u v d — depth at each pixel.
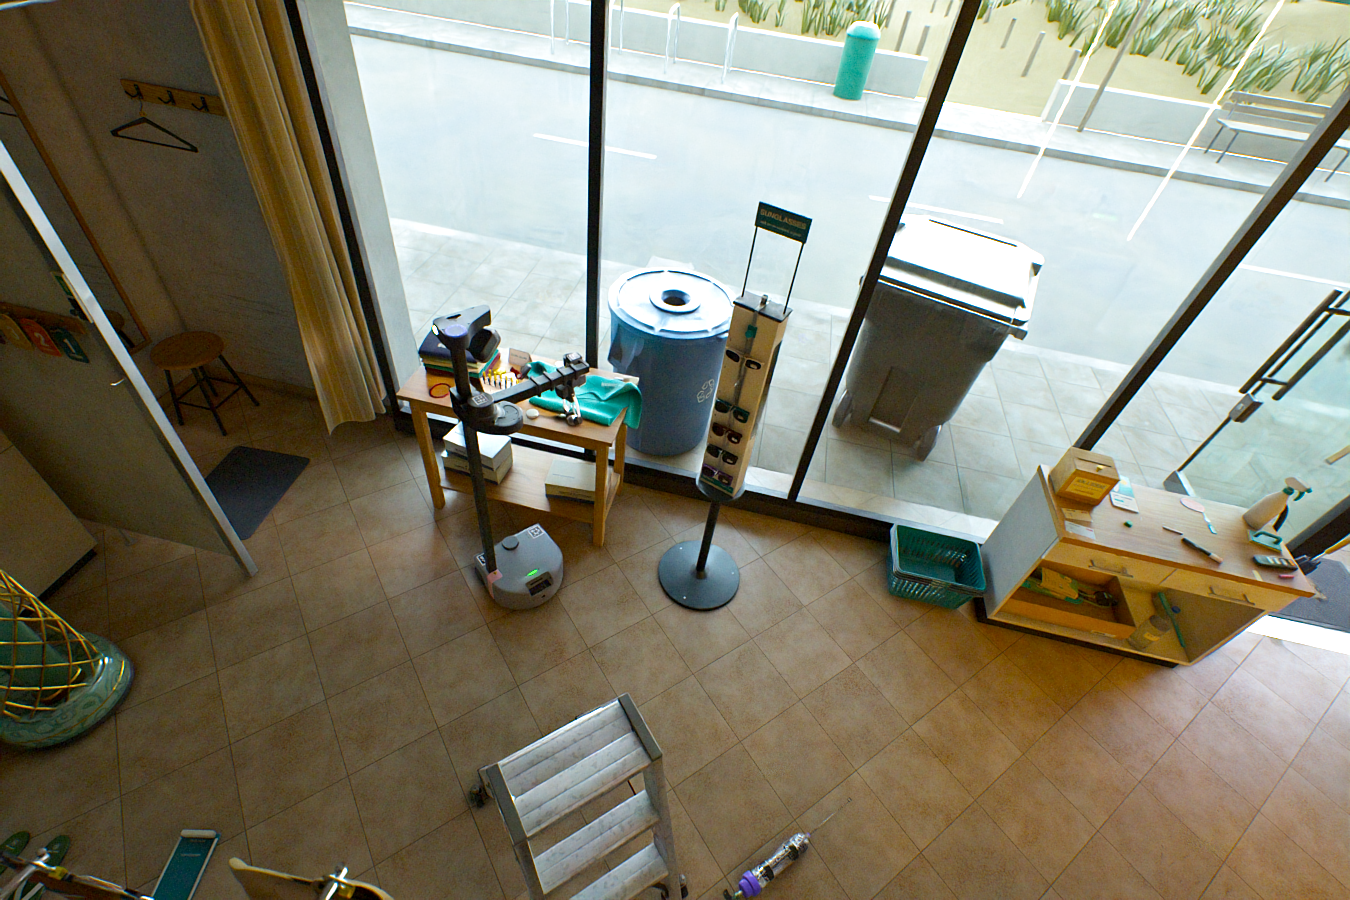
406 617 2.752
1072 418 4.305
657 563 3.092
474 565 2.977
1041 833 2.383
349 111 2.623
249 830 2.134
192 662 2.518
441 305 4.508
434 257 4.980
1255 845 2.430
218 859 2.068
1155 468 4.010
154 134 2.738
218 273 3.195
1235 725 2.785
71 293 1.820
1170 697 2.851
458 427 3.104
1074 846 2.362
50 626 2.326
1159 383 4.736
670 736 2.501
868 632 2.934
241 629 2.637
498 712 2.500
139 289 3.205
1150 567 2.492
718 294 3.332
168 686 2.443
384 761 2.330
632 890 1.880
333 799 2.225
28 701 2.185
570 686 2.605
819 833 2.305
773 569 3.138
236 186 2.826
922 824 2.363
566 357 2.336
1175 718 2.779
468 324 1.957
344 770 2.295
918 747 2.570
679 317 3.131
